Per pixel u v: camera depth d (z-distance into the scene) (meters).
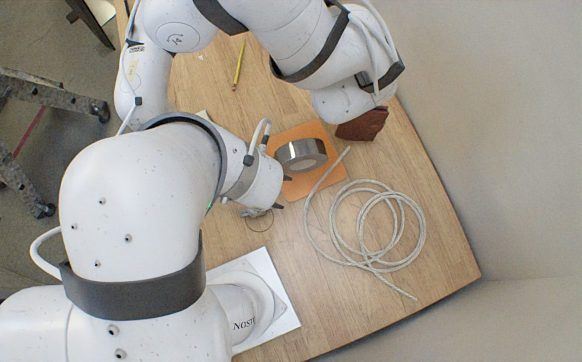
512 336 0.347
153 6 0.264
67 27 1.936
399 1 0.615
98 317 0.140
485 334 0.398
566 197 0.394
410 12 0.598
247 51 0.792
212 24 0.286
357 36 0.324
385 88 0.405
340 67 0.348
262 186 0.422
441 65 0.579
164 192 0.148
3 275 1.303
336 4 0.311
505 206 0.538
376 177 0.706
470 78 0.516
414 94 0.711
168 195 0.149
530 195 0.468
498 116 0.485
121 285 0.136
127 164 0.142
